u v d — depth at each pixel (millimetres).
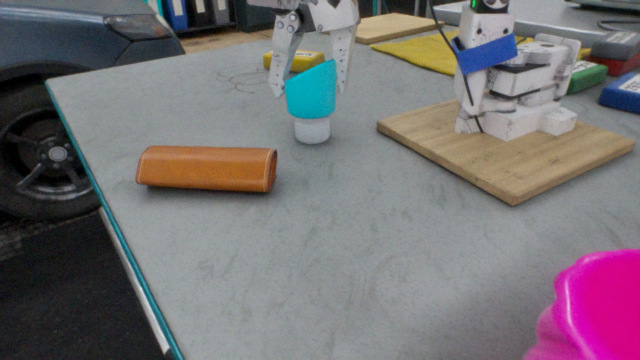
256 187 322
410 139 391
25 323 1317
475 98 366
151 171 332
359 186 341
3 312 1358
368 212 310
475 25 331
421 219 301
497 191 318
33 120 1812
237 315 229
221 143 416
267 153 334
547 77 377
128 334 1271
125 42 1647
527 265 258
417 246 276
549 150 363
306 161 380
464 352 206
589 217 298
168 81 593
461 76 371
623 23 758
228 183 324
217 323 225
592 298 120
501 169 337
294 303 236
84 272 1509
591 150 361
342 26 347
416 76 585
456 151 366
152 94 547
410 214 307
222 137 428
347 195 330
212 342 215
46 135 1649
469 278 250
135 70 645
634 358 103
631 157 372
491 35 333
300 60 597
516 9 906
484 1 325
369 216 306
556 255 265
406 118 431
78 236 1690
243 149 341
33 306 1377
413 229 291
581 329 111
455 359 203
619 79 488
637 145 391
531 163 344
